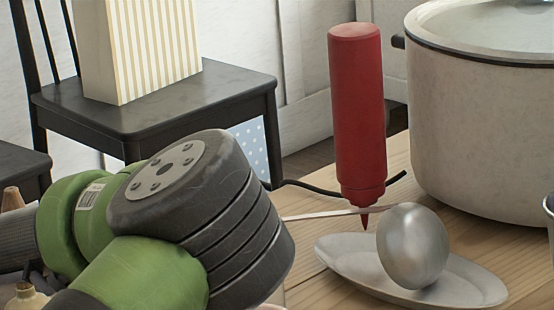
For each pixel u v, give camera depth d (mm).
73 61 3094
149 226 582
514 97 1245
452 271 1234
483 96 1266
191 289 580
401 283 1189
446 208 1381
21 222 729
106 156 3206
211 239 585
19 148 2548
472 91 1274
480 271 1210
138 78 2760
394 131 3741
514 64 1232
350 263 1272
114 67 2702
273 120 2834
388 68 3620
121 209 599
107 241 648
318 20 3636
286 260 610
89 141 2728
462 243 1300
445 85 1301
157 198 584
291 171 3533
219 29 3390
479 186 1304
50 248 693
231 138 607
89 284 566
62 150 3124
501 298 1157
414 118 1375
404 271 1178
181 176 590
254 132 3309
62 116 2791
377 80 1274
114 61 2700
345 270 1259
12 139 3020
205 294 588
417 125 1369
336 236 1306
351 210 1256
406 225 1179
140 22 2737
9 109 2998
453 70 1285
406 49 1373
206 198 581
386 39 3593
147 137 2594
